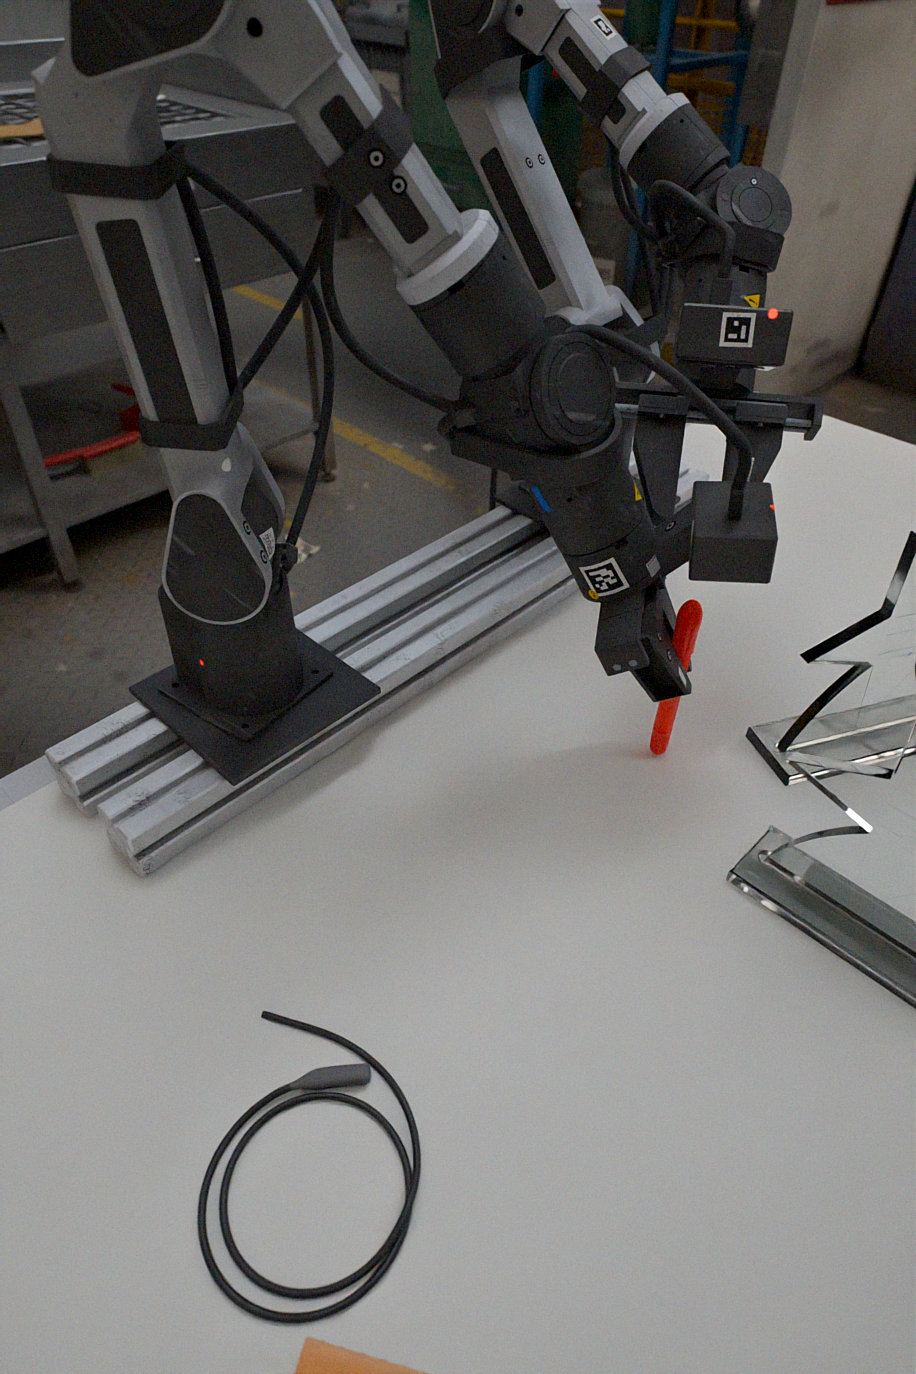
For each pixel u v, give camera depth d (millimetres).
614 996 507
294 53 361
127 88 368
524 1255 409
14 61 2173
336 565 2187
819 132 2173
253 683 584
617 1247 412
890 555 857
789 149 2114
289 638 587
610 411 485
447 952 526
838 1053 484
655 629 530
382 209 406
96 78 350
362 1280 401
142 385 453
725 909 552
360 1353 379
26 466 1854
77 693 1822
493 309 433
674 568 533
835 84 2119
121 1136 445
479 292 427
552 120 3470
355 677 640
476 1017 496
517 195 692
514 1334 387
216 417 474
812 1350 385
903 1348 386
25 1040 482
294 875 565
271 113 1948
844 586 817
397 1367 375
